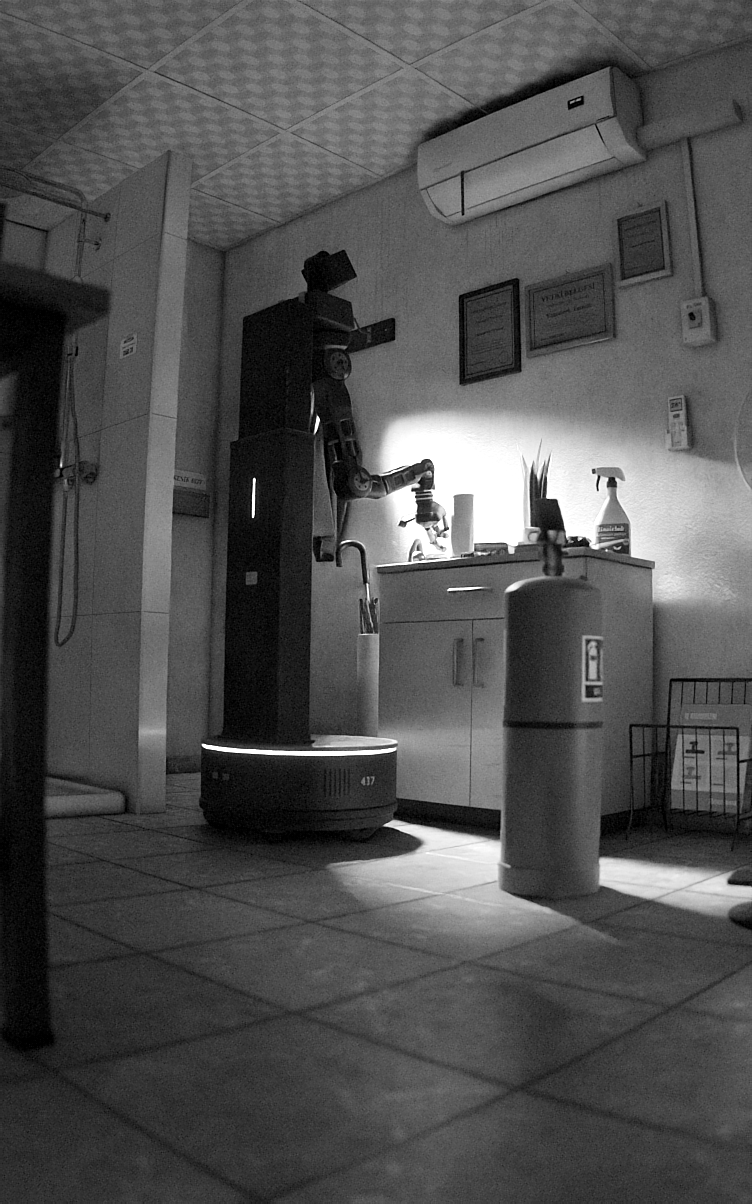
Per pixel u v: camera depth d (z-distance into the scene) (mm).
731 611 2624
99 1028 1066
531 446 3146
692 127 2692
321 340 2756
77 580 3013
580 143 2868
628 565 2683
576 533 3006
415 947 1478
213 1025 1102
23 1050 977
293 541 2544
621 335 2922
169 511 2981
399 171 3643
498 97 3090
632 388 2888
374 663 3214
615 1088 909
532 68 2901
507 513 3199
